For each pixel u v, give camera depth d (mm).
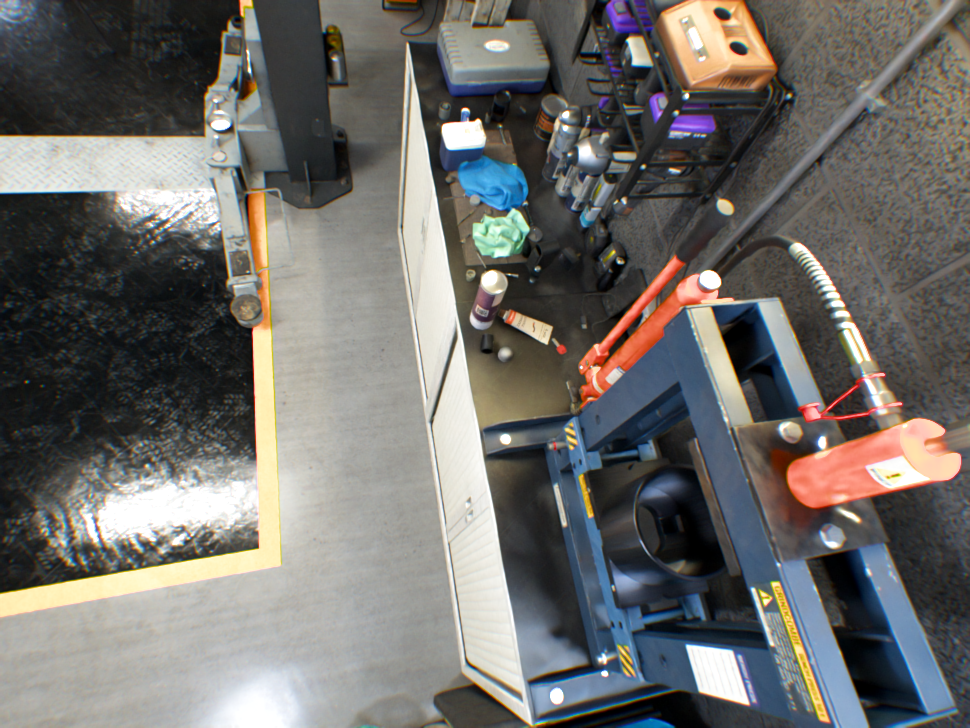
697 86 931
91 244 2573
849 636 692
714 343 747
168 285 2558
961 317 751
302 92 2401
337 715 2028
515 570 1297
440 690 2113
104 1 3146
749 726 1279
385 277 2768
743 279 1144
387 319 2680
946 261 762
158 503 2199
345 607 2167
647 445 1186
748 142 1072
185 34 3156
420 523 2336
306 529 2252
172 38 3128
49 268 2496
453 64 1761
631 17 1146
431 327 2147
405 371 2591
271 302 2612
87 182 2678
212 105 2715
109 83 2938
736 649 740
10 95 2807
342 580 2202
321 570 2203
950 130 742
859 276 890
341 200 2902
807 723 622
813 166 955
